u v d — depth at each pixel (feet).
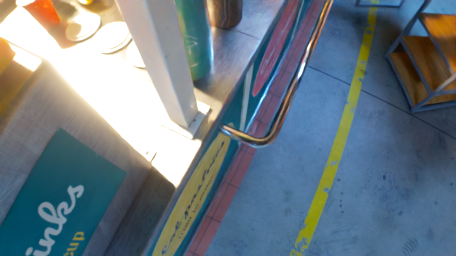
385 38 5.701
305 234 4.038
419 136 4.692
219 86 1.597
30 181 0.564
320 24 2.028
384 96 5.046
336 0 6.183
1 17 5.586
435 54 4.511
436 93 4.078
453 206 4.107
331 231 4.047
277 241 4.007
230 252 3.947
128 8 0.695
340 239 3.989
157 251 1.944
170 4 0.755
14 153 0.489
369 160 4.513
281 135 4.711
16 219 0.548
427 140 4.656
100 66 1.672
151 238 1.269
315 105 4.948
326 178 4.396
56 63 1.697
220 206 4.235
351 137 4.691
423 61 4.419
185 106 1.284
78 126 0.678
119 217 1.187
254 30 1.778
